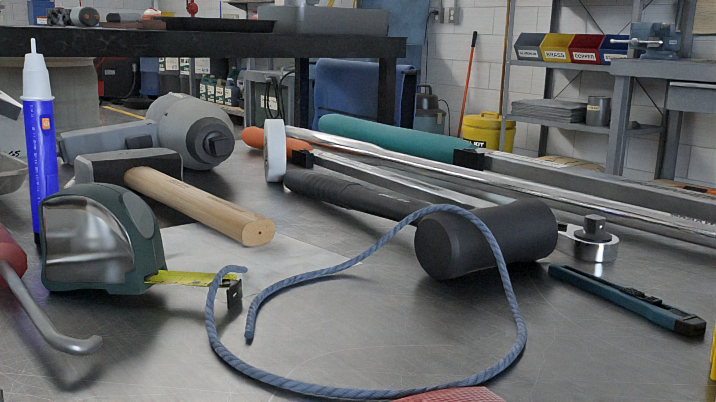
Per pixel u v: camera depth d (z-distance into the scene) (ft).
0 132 7.374
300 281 1.641
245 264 1.745
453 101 18.897
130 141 2.842
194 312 1.446
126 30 7.001
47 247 1.505
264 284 1.612
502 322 1.441
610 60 13.607
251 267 1.724
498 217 1.703
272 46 8.040
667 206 2.283
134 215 1.474
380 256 1.841
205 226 2.066
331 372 1.209
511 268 1.777
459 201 2.245
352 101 10.501
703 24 13.352
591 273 1.758
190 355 1.257
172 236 1.959
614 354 1.312
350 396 1.113
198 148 2.651
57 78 9.437
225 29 7.853
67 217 1.477
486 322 1.439
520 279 1.699
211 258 1.783
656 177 14.549
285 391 1.142
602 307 1.538
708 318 1.496
